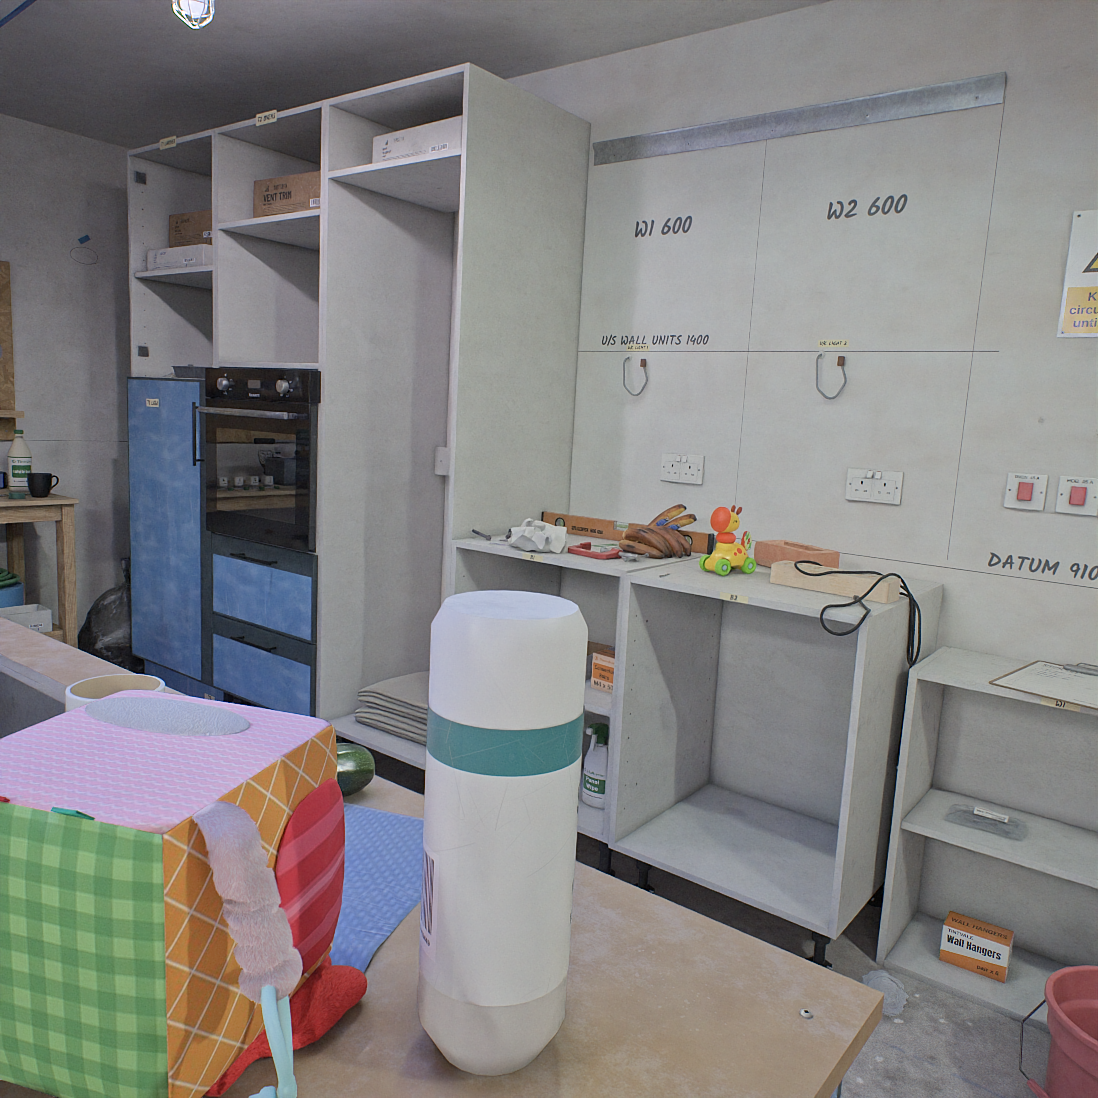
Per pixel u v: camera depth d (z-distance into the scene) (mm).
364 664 3157
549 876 468
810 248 2433
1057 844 1997
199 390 3269
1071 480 2093
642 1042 520
